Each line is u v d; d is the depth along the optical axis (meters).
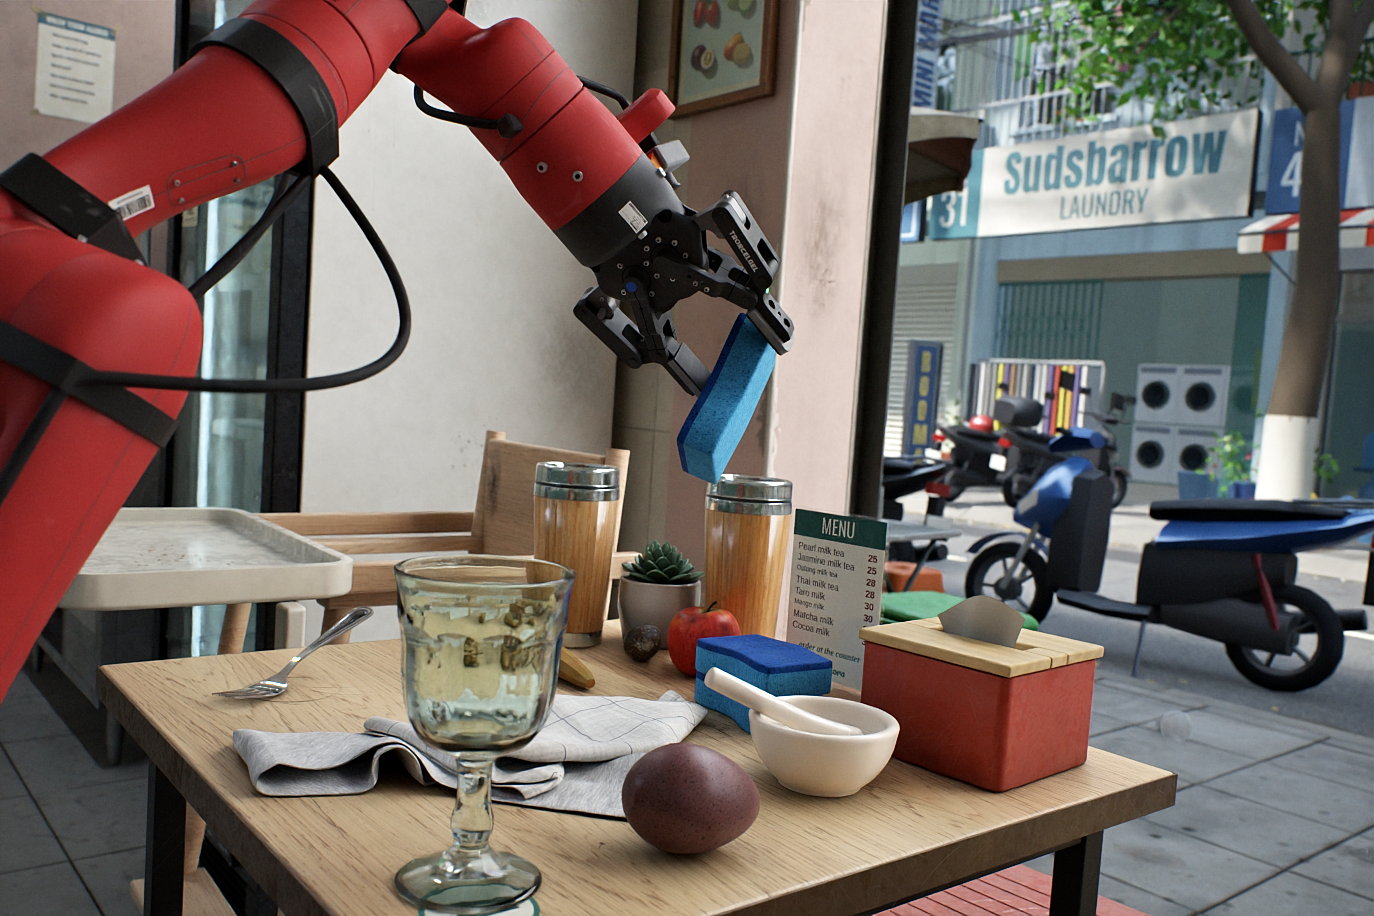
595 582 1.098
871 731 0.773
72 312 0.435
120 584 0.989
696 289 0.710
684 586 1.111
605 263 0.724
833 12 1.820
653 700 0.933
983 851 0.691
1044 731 0.789
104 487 0.463
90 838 2.282
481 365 1.895
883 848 0.654
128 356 0.450
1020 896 1.240
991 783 0.760
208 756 0.732
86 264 0.451
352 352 1.752
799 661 0.874
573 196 0.672
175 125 0.523
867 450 2.027
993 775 0.759
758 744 0.738
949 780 0.782
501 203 1.890
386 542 1.527
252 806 0.654
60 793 2.503
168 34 3.588
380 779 0.711
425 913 0.538
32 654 3.412
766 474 1.822
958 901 1.219
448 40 0.676
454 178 1.832
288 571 1.075
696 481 1.956
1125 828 2.725
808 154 1.815
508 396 1.934
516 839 0.632
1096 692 4.058
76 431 0.439
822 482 1.907
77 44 3.429
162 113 0.521
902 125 1.971
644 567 1.125
